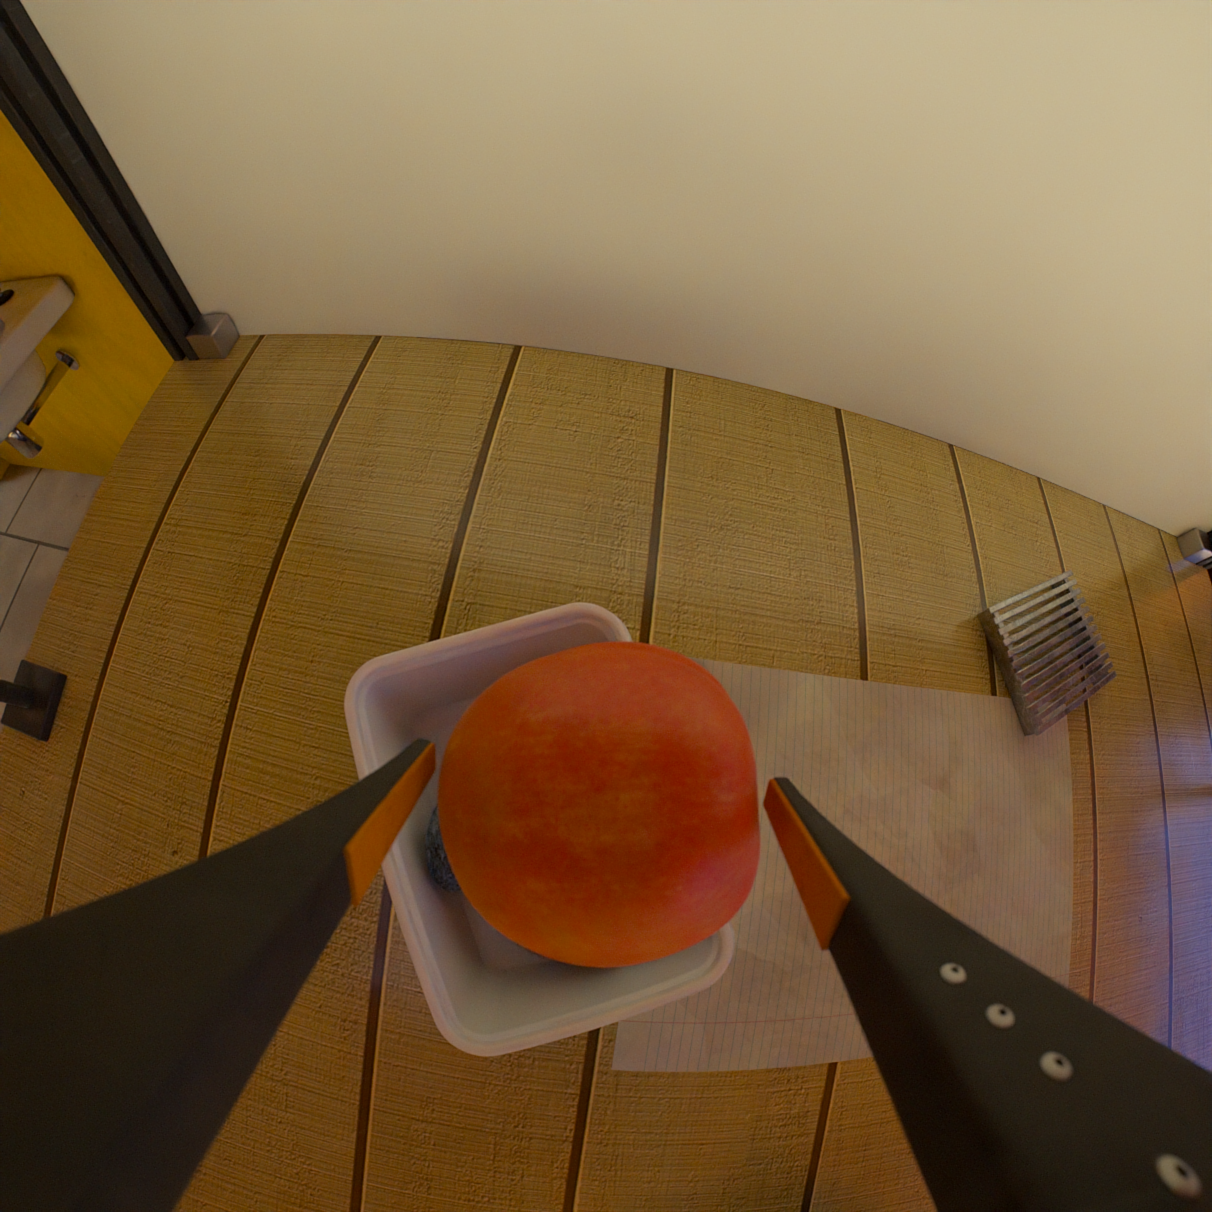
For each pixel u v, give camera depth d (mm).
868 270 334
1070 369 354
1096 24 136
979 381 403
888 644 396
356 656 350
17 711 280
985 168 230
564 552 395
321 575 368
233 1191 194
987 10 150
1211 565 493
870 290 351
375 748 263
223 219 319
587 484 419
